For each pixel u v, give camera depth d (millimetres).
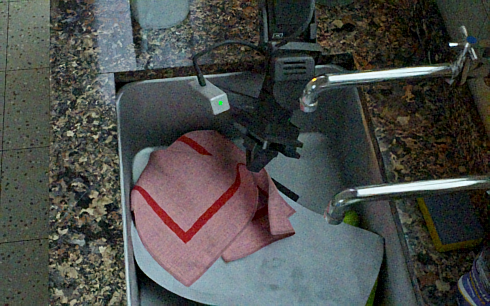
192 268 1110
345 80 916
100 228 965
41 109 2166
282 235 1142
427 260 947
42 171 2050
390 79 922
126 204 1029
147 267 1094
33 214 1976
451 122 1055
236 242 1140
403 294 981
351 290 1069
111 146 1035
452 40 1069
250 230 1153
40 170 2052
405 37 1155
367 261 1064
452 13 1060
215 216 1150
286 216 1136
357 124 1129
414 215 983
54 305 907
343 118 1213
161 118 1214
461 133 1024
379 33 1159
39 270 1889
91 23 1161
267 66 1012
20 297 1848
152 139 1262
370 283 1051
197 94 1033
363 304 1054
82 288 919
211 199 1161
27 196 2006
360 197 825
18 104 2175
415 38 1154
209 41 1144
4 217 1970
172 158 1183
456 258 949
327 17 1176
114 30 1154
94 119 1060
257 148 1052
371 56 1133
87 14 1171
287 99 992
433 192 833
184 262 1114
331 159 1275
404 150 1039
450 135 1054
